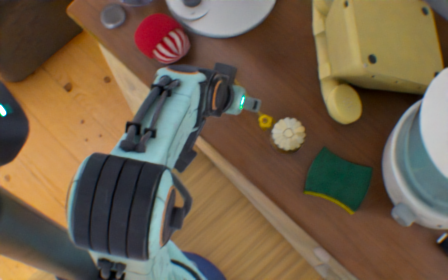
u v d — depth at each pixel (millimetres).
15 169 1910
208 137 1034
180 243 1037
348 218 987
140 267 494
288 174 1011
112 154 489
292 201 999
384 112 1032
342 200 968
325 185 976
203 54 1074
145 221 435
